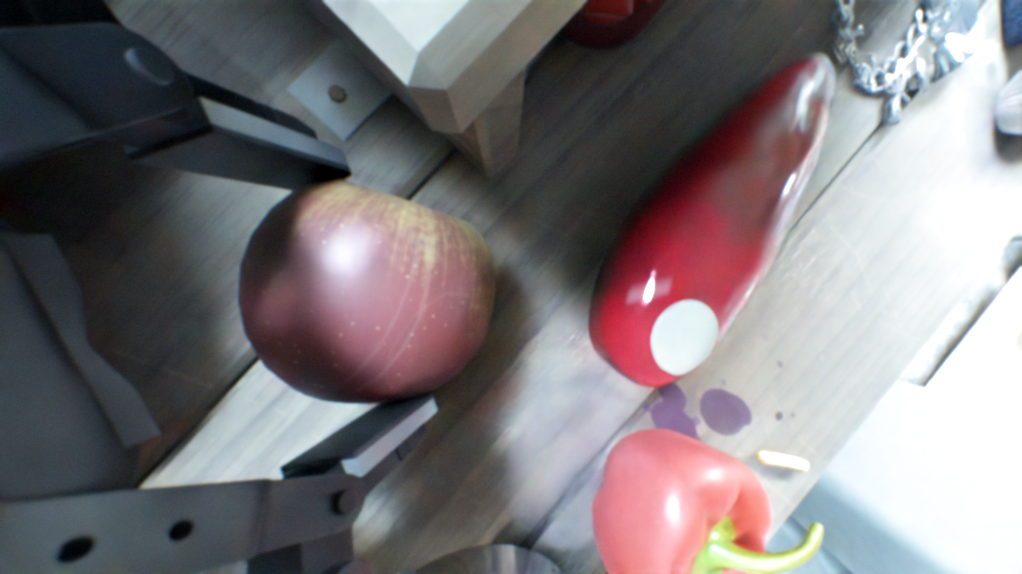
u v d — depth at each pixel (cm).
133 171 11.6
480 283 10.7
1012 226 25.3
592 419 18.3
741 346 20.2
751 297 14.5
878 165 20.7
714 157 13.3
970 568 45.5
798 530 85.7
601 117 15.6
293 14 12.1
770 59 17.5
